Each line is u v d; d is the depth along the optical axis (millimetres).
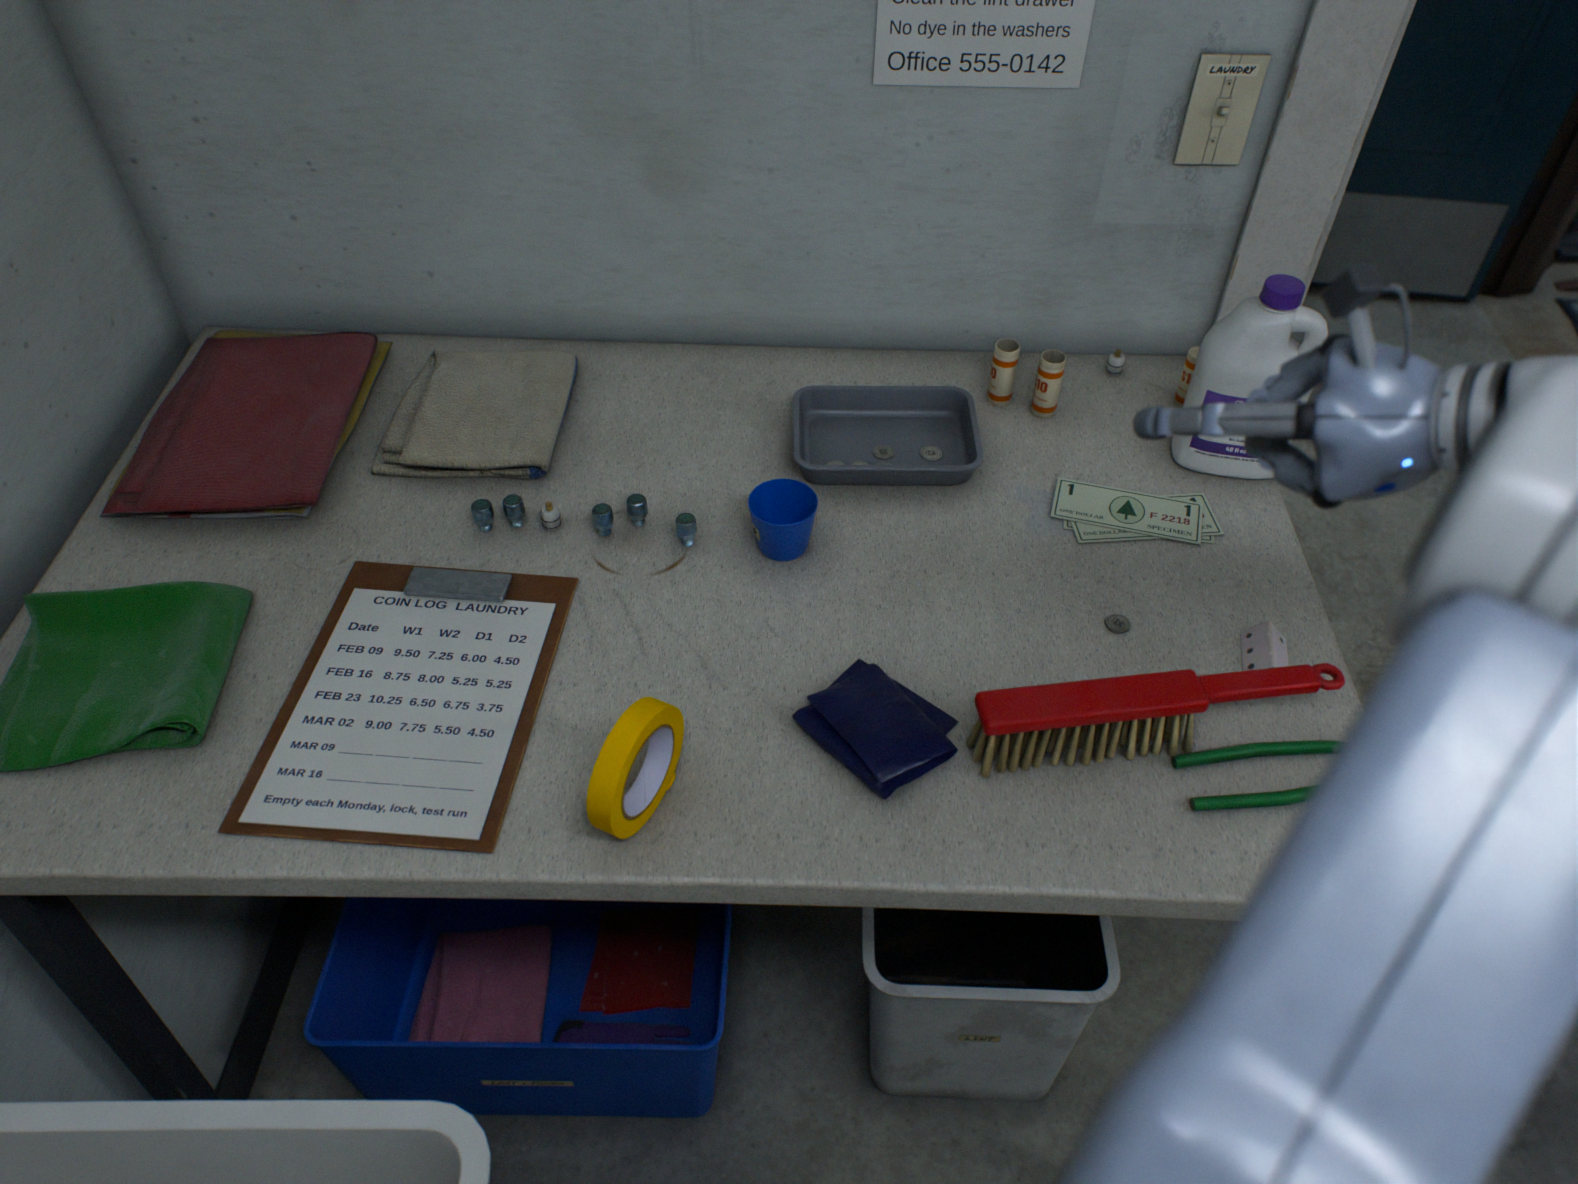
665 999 1877
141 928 1490
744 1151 1742
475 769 1075
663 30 1272
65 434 1312
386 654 1164
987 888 1009
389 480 1343
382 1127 912
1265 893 347
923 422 1426
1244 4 1247
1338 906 336
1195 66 1290
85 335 1344
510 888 1016
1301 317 1249
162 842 1027
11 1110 921
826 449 1388
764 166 1372
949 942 1852
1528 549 337
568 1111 1753
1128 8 1250
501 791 1061
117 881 1013
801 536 1241
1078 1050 1851
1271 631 1184
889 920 1815
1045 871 1020
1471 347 3129
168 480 1287
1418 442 693
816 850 1029
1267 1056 333
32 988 1294
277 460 1318
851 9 1254
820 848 1030
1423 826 334
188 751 1090
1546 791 327
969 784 1078
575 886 1013
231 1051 1730
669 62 1295
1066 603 1233
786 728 1117
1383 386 697
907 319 1508
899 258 1449
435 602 1212
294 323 1533
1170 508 1330
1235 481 1368
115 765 1079
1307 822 348
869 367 1505
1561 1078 1849
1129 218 1409
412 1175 965
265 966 1819
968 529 1306
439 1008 1842
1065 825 1051
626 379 1479
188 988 1607
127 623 1173
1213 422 734
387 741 1094
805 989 1906
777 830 1042
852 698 1102
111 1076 1445
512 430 1368
